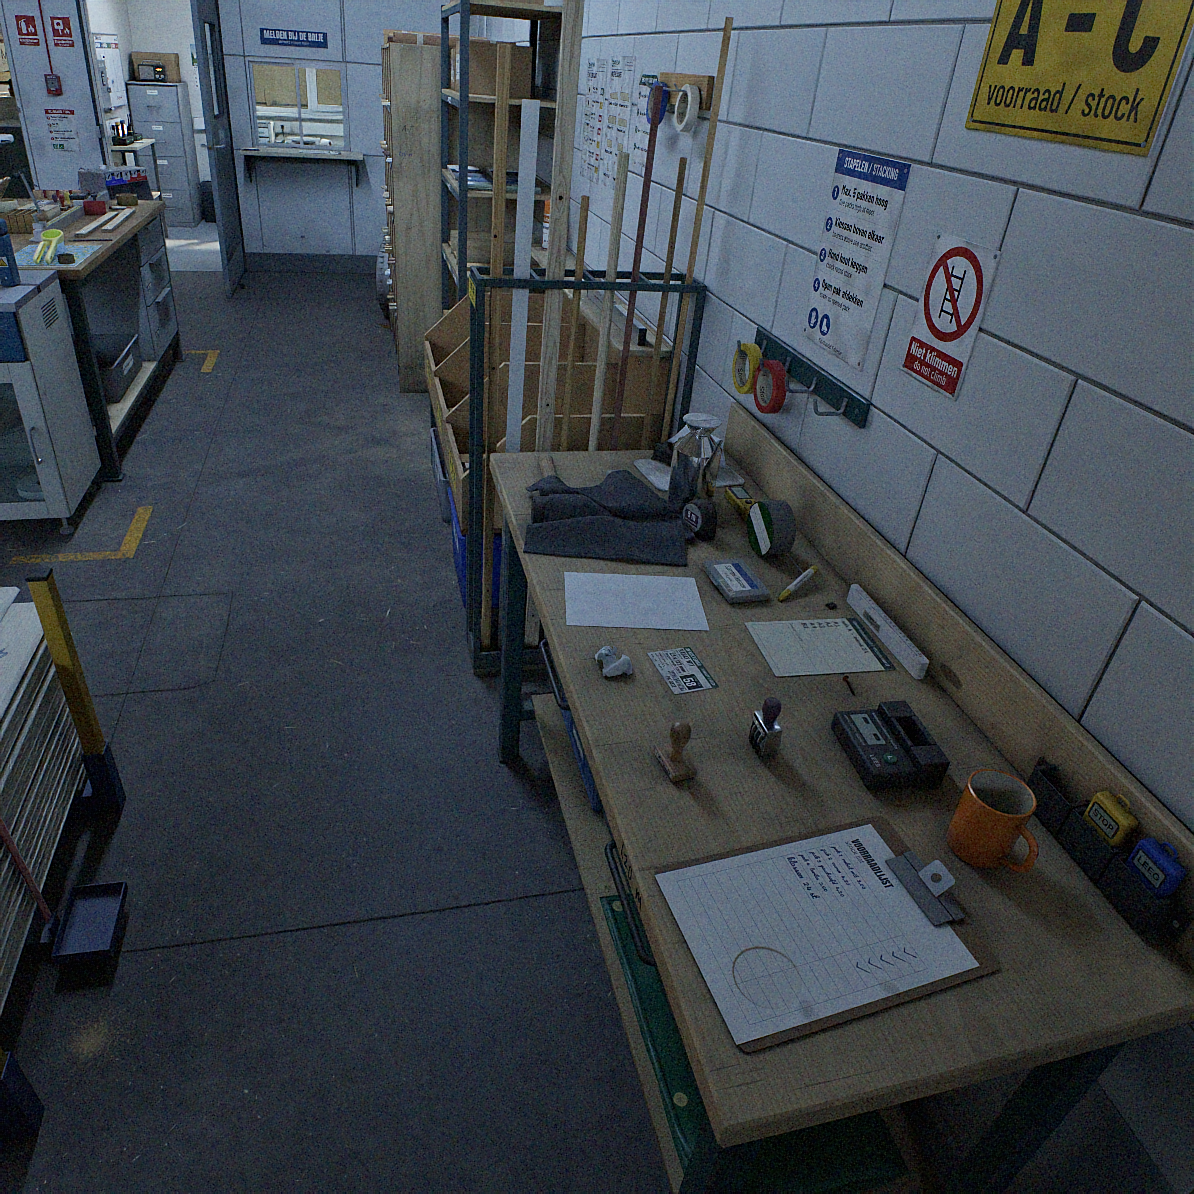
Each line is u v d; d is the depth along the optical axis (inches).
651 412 92.89
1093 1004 33.67
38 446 116.27
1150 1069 39.33
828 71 61.56
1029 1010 33.27
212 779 86.94
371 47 251.07
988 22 45.62
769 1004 32.62
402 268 174.35
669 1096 55.63
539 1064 64.85
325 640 108.91
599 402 90.81
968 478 50.19
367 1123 59.96
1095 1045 33.19
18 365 109.97
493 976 70.95
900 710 46.39
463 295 145.97
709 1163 34.48
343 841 81.72
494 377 86.39
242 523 132.99
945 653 50.93
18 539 123.44
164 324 178.79
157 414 167.83
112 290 163.70
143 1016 64.99
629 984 62.72
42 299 115.60
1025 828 37.45
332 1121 59.84
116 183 235.00
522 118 72.54
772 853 39.18
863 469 61.13
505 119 72.53
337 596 117.75
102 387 135.05
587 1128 61.04
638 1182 58.15
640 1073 57.22
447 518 138.26
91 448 134.07
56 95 237.70
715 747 45.30
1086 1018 33.10
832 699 49.68
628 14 104.92
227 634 108.19
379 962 71.10
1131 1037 33.82
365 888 77.34
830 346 64.13
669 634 54.02
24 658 70.24
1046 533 44.49
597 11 117.97
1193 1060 37.00
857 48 57.72
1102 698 41.43
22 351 109.26
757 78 72.58
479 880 79.26
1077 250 40.98
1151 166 36.56
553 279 81.87
